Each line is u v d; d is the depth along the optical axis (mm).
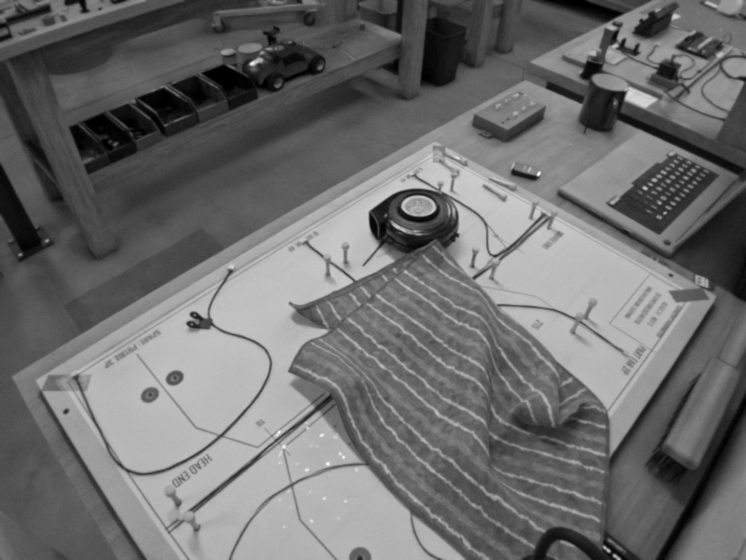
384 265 776
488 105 1149
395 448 575
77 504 1356
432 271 739
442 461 545
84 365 644
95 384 626
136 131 2051
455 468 534
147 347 666
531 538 499
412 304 699
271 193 2294
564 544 504
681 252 835
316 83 2449
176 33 3527
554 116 1125
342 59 2562
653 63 1315
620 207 888
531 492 542
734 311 750
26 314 1802
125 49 3350
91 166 1871
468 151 1020
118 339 674
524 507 522
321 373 603
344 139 2601
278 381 637
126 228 2124
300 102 2853
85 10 1484
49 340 1728
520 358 640
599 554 228
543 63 1311
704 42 1400
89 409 599
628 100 1190
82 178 1767
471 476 525
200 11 1758
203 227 2134
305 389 630
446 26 2952
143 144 1982
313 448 578
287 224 861
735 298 768
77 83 3018
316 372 608
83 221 1858
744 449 553
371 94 2929
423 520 525
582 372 653
